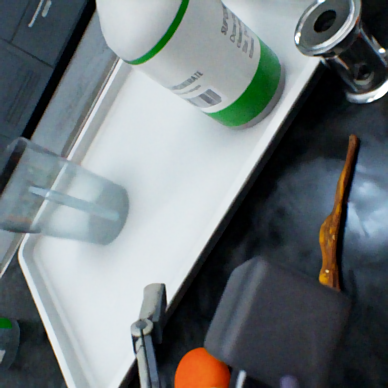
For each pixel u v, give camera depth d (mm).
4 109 2897
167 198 505
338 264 336
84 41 2960
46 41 2844
